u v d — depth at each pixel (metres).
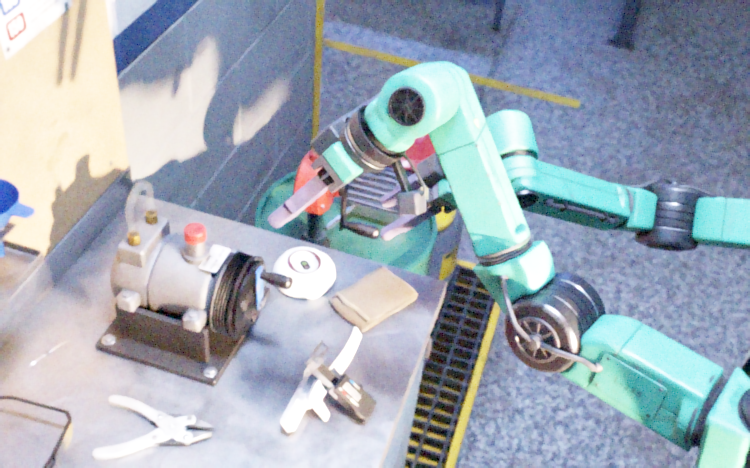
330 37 3.730
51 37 1.163
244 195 2.171
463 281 2.543
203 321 1.194
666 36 4.022
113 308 1.313
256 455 1.148
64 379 1.209
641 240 1.238
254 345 1.285
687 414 0.860
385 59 3.638
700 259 2.885
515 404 2.369
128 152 1.523
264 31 2.005
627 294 2.729
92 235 1.407
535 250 0.947
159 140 1.628
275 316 1.331
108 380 1.214
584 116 3.459
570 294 0.937
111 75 1.339
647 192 1.206
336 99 3.384
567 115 3.453
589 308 0.939
